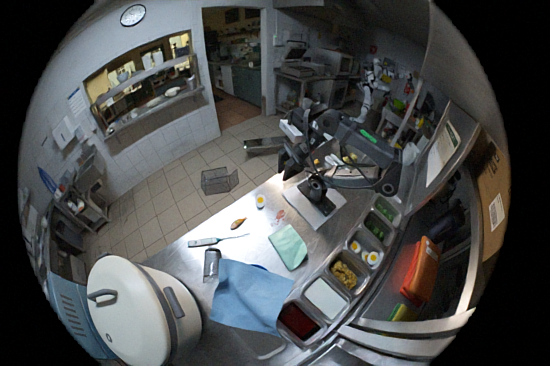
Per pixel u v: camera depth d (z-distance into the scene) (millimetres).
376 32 1867
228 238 559
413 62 1642
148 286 229
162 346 133
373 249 445
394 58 2028
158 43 3245
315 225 576
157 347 125
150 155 1790
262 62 2049
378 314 286
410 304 262
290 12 1431
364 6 946
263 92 2489
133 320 147
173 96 1430
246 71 2553
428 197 367
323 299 351
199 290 428
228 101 3361
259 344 308
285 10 1357
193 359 234
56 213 683
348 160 891
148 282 242
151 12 551
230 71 2945
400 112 1517
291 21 1588
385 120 3101
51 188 547
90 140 975
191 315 301
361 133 344
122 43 616
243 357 269
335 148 878
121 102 3530
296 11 1371
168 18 753
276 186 707
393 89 2633
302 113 439
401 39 1454
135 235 1369
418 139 1369
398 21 801
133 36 651
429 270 276
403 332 100
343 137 368
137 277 229
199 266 485
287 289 392
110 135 1078
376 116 3175
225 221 602
